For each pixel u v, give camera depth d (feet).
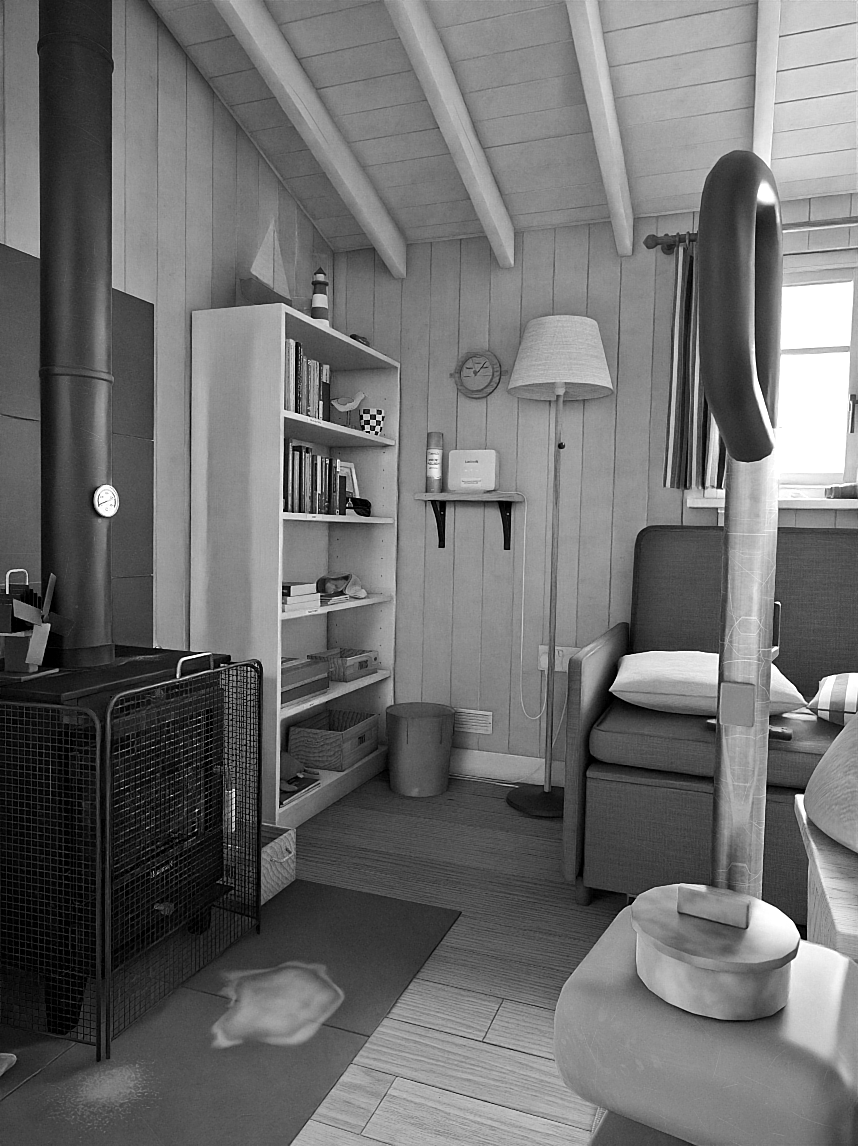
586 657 6.169
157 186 6.903
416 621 9.674
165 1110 3.944
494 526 9.279
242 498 7.238
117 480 6.451
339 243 9.694
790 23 6.211
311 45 6.951
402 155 8.114
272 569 7.159
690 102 7.048
